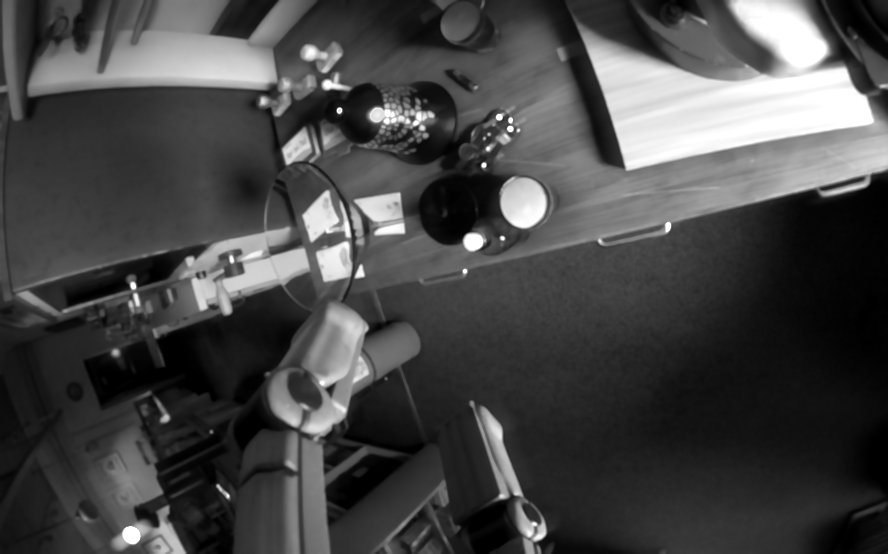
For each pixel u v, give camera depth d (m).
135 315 2.742
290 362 0.056
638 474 1.233
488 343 1.529
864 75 0.054
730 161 0.247
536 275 1.338
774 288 0.839
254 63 0.532
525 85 0.342
